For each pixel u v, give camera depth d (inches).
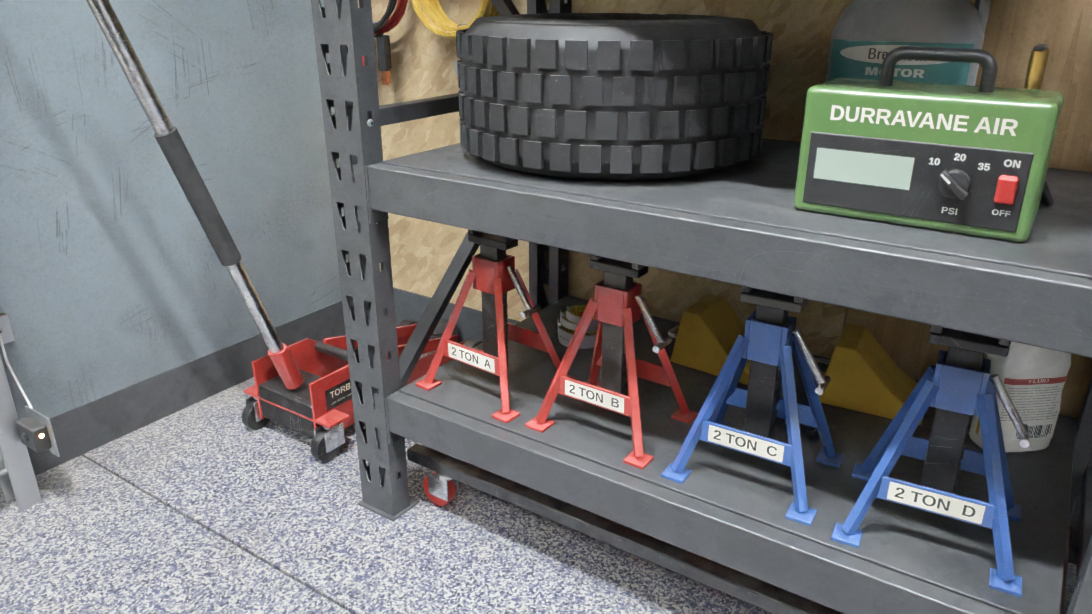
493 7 59.84
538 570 49.22
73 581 48.15
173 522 53.48
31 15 52.15
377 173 44.72
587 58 37.73
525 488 50.81
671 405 49.53
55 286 57.00
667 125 38.82
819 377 39.38
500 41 39.31
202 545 51.29
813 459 43.92
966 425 35.79
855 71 44.42
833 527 38.39
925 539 37.58
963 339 34.52
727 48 38.77
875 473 36.79
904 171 32.75
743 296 39.65
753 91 41.33
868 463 41.89
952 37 41.64
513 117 40.19
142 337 63.43
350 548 51.08
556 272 65.55
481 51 40.59
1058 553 36.69
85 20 54.98
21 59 52.20
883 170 33.19
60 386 58.79
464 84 43.11
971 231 32.15
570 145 39.39
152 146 60.85
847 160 33.87
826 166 34.44
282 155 71.04
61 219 56.39
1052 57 43.85
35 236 55.18
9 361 55.46
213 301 68.22
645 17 49.65
